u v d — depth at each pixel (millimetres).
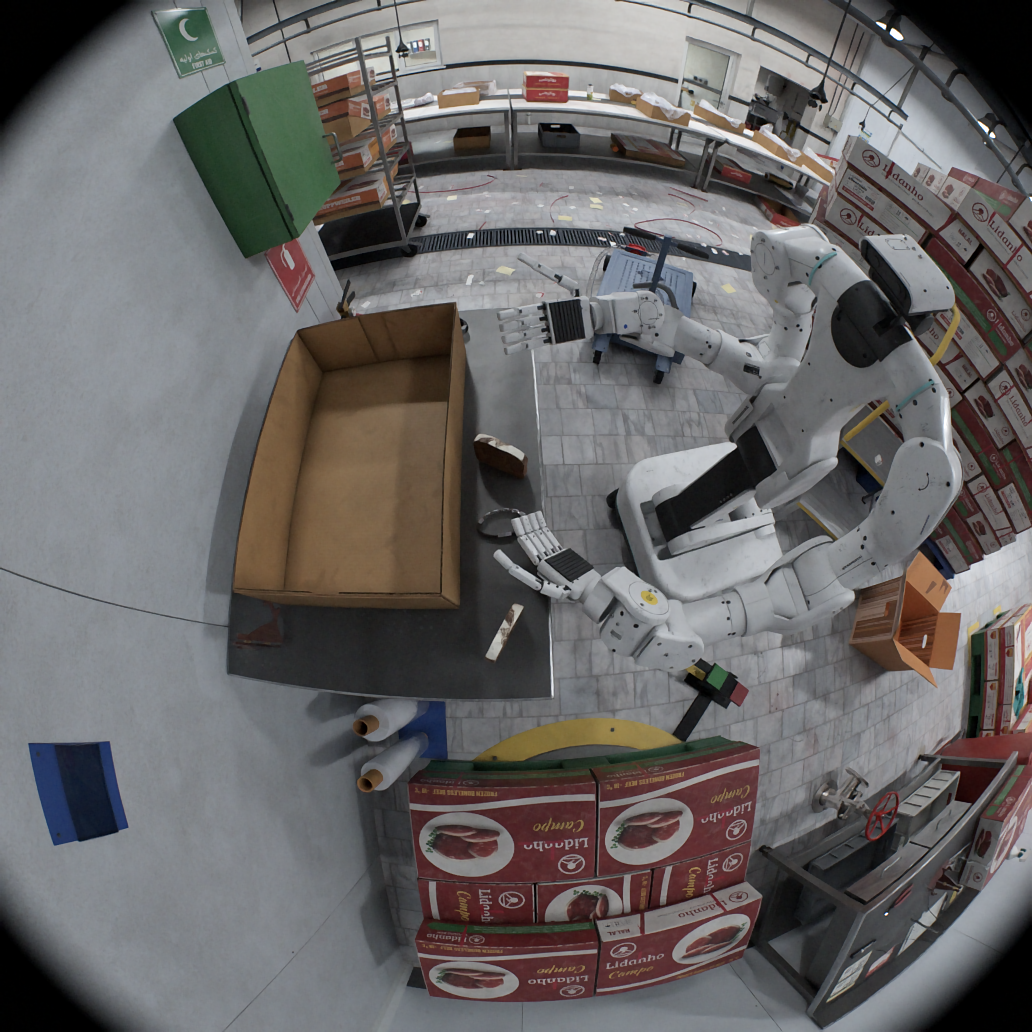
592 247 2231
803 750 1242
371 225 2126
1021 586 1268
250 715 687
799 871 770
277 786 705
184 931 175
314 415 810
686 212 2509
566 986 583
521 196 2531
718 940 608
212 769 503
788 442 641
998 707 754
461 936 725
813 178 1875
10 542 152
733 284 2144
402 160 2641
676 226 2394
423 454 767
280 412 675
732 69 1807
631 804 971
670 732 1332
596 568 1551
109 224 195
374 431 788
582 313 588
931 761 945
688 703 1366
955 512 1095
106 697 298
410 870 1147
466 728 1366
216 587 649
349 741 1185
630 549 1350
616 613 558
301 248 858
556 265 2152
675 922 687
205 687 559
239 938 287
